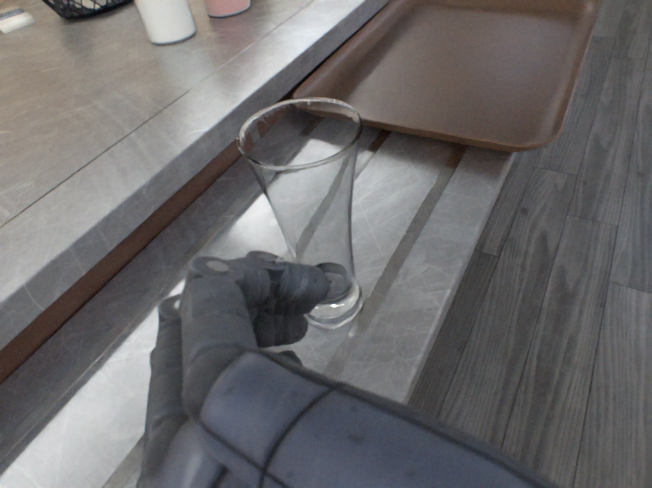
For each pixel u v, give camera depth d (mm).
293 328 160
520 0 671
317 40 536
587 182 1546
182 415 88
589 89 1952
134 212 370
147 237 406
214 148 432
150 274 380
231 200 436
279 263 125
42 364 329
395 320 319
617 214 1427
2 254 329
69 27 682
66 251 326
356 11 598
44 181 391
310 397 69
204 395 73
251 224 409
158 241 408
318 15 591
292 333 160
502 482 60
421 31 653
